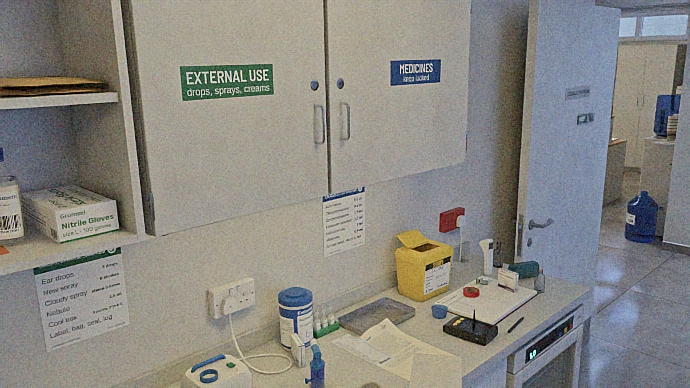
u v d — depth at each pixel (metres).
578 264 3.228
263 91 1.325
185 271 1.624
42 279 1.351
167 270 1.583
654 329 3.763
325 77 1.478
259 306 1.838
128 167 1.135
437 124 1.818
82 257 1.409
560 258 3.019
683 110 4.934
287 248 1.881
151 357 1.593
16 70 1.228
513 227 2.950
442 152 1.862
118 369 1.529
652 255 5.120
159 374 1.597
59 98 1.030
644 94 8.289
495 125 2.664
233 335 1.710
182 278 1.621
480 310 2.031
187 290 1.639
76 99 1.050
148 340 1.577
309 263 1.963
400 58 1.642
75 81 1.084
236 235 1.728
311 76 1.420
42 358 1.384
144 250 1.525
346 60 1.495
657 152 5.475
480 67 2.499
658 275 4.663
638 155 8.502
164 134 1.171
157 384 1.598
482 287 2.230
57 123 1.304
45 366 1.392
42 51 1.258
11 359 1.334
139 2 1.091
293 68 1.376
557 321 2.122
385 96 1.624
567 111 2.788
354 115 1.549
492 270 2.445
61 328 1.401
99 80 1.129
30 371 1.369
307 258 1.953
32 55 1.245
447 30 1.775
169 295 1.600
